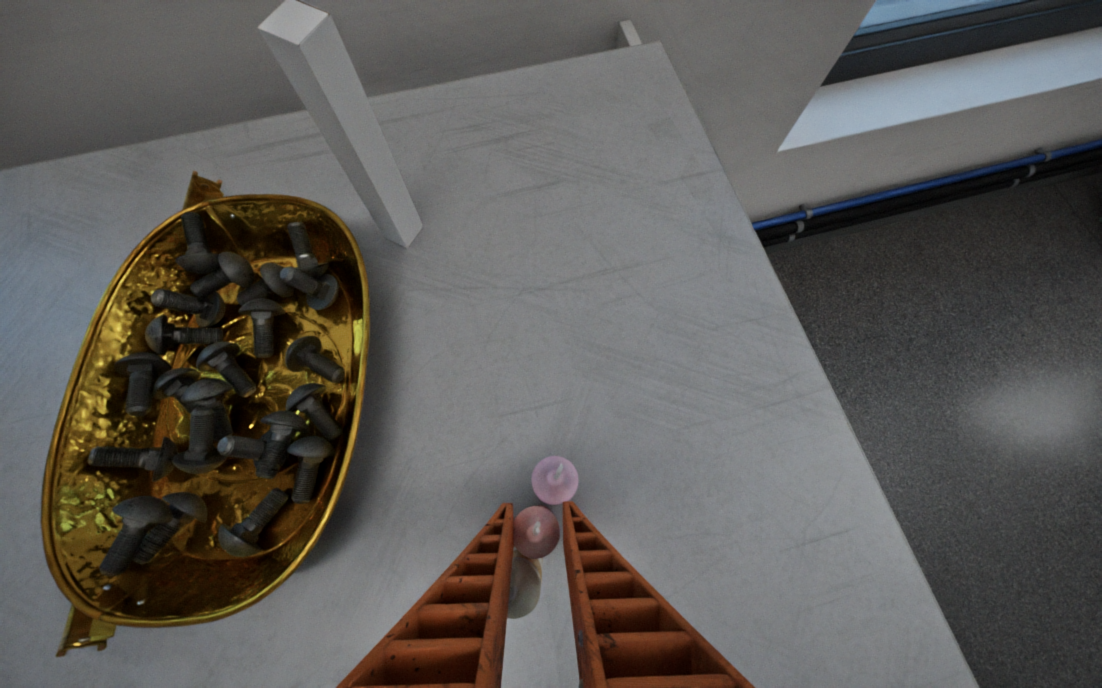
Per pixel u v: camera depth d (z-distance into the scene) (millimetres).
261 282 368
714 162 459
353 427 303
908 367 1271
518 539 165
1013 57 1010
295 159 459
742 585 332
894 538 343
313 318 380
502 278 415
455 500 351
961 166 1207
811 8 628
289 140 467
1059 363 1277
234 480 336
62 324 398
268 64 507
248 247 391
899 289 1352
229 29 466
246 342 372
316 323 378
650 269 419
